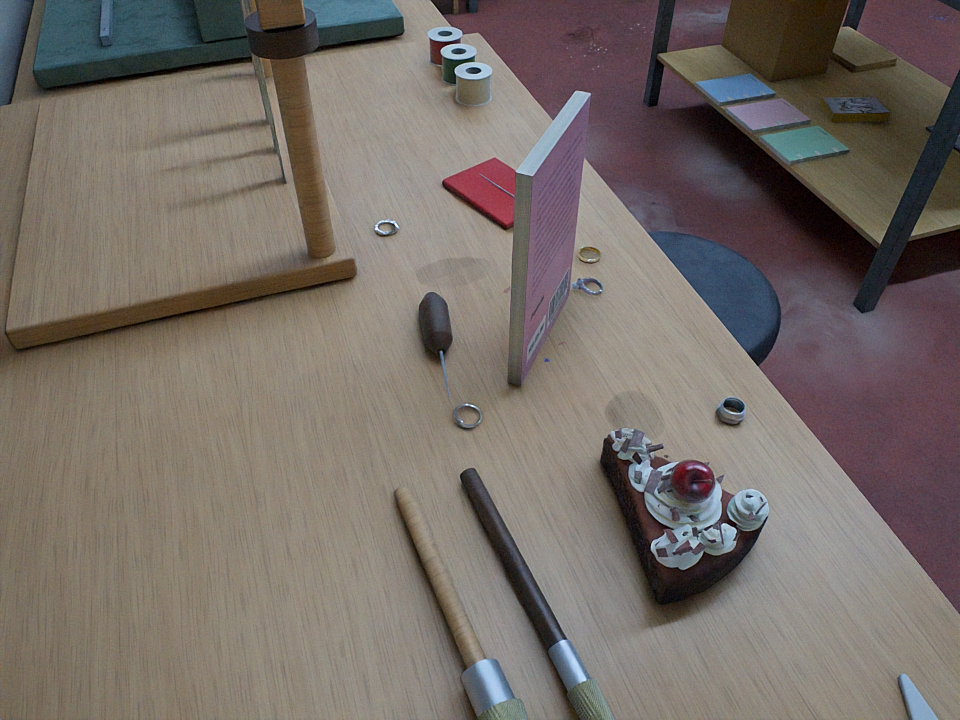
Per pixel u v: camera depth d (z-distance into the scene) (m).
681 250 1.232
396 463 0.516
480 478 0.497
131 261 0.636
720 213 2.268
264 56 0.502
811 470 0.511
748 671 0.416
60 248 0.649
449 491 0.500
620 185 2.373
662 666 0.418
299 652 0.424
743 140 2.570
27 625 0.434
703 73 2.484
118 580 0.454
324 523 0.483
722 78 2.428
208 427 0.538
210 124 0.799
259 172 0.732
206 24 0.992
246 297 0.629
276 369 0.578
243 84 0.864
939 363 1.829
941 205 1.954
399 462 0.517
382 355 0.588
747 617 0.438
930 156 1.635
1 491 0.499
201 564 0.462
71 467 0.513
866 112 2.245
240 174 0.730
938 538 1.489
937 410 1.723
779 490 0.500
